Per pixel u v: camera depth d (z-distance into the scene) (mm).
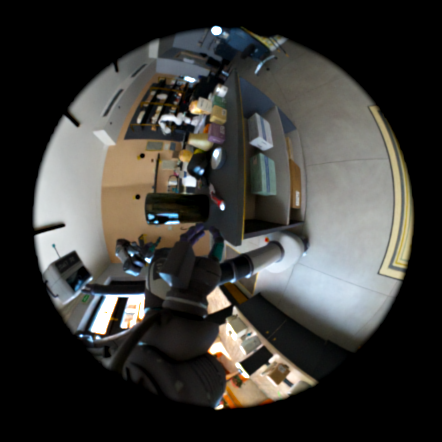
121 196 1392
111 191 1243
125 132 1095
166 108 1395
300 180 584
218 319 877
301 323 476
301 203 614
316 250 557
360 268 214
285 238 608
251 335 553
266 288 994
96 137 549
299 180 570
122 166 1287
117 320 401
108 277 897
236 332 561
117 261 1390
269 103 345
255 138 419
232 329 599
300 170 583
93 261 783
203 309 52
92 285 132
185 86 1191
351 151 233
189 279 60
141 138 1348
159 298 207
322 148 427
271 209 531
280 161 440
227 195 290
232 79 188
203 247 2508
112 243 1333
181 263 54
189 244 70
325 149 408
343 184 353
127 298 811
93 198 921
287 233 625
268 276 991
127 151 1267
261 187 431
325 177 470
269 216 546
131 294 222
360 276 196
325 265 468
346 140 234
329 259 448
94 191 928
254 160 451
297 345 268
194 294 57
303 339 298
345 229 361
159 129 1501
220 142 299
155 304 181
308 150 539
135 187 1538
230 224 280
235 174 248
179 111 1589
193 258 74
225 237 309
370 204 189
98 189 1024
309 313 455
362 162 186
